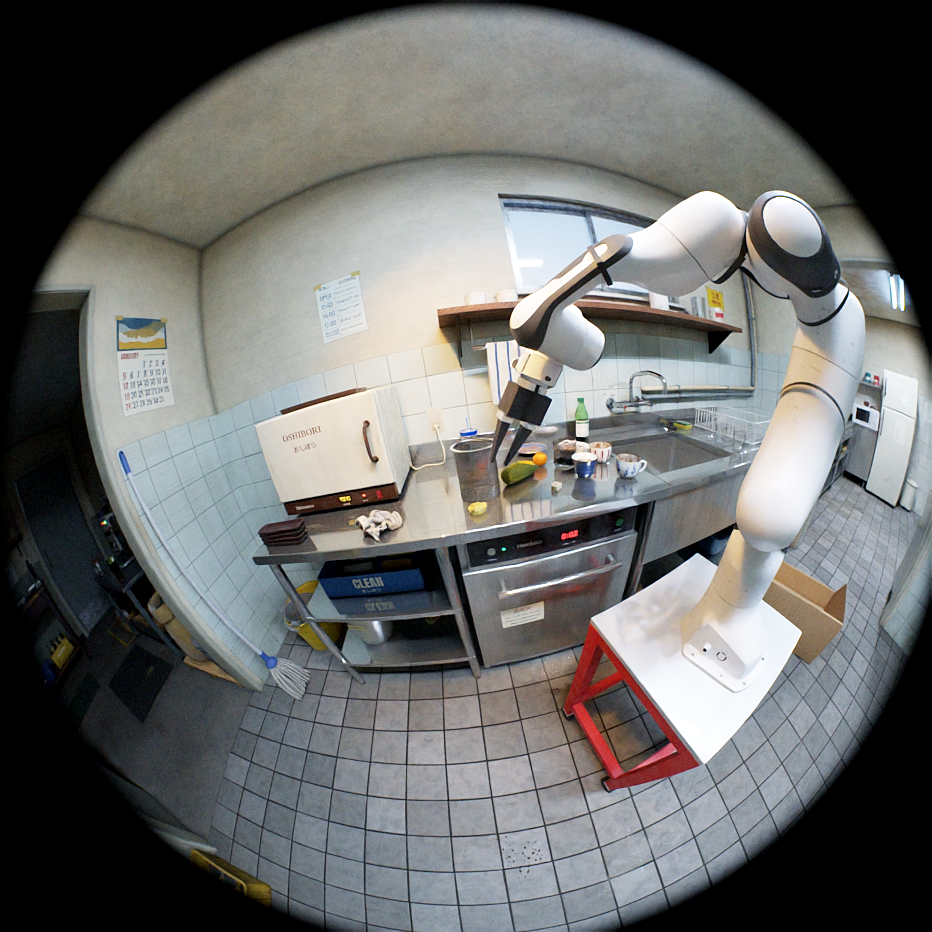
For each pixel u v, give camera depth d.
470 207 0.775
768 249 0.076
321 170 0.524
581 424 1.090
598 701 0.744
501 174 0.698
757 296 0.851
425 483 0.945
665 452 1.143
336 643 1.188
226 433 1.022
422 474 1.038
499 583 0.746
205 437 0.898
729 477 0.676
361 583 0.830
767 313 0.832
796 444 0.145
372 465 0.765
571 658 0.975
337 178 0.617
